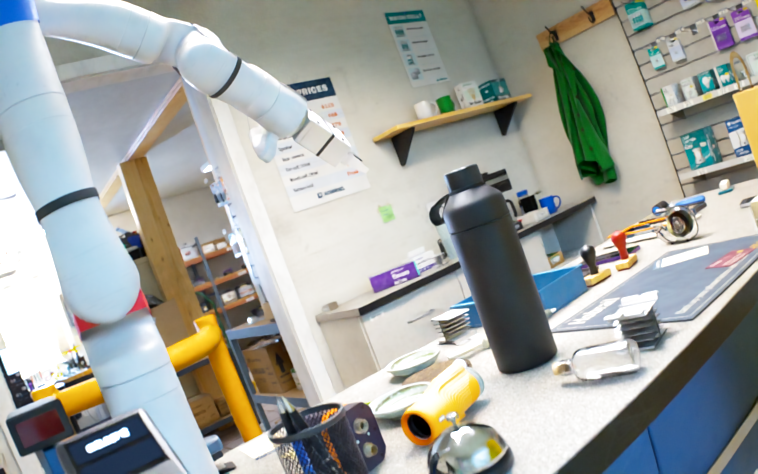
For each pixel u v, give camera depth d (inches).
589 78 124.03
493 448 21.55
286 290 100.62
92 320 25.29
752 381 33.57
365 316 93.95
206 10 101.28
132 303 26.14
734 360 32.44
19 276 259.42
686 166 113.10
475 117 134.52
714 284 33.28
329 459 23.03
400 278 103.76
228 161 99.56
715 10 98.76
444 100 121.76
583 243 137.21
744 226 44.57
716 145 106.03
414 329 98.79
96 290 25.07
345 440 25.15
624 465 24.98
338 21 117.44
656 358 26.67
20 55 24.68
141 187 197.11
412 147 122.46
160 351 27.18
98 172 200.06
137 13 29.77
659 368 25.41
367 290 110.44
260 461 33.07
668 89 106.61
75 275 24.85
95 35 28.99
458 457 21.31
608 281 45.25
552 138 135.92
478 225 31.78
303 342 100.69
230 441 181.57
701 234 48.18
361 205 112.95
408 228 118.25
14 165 25.02
